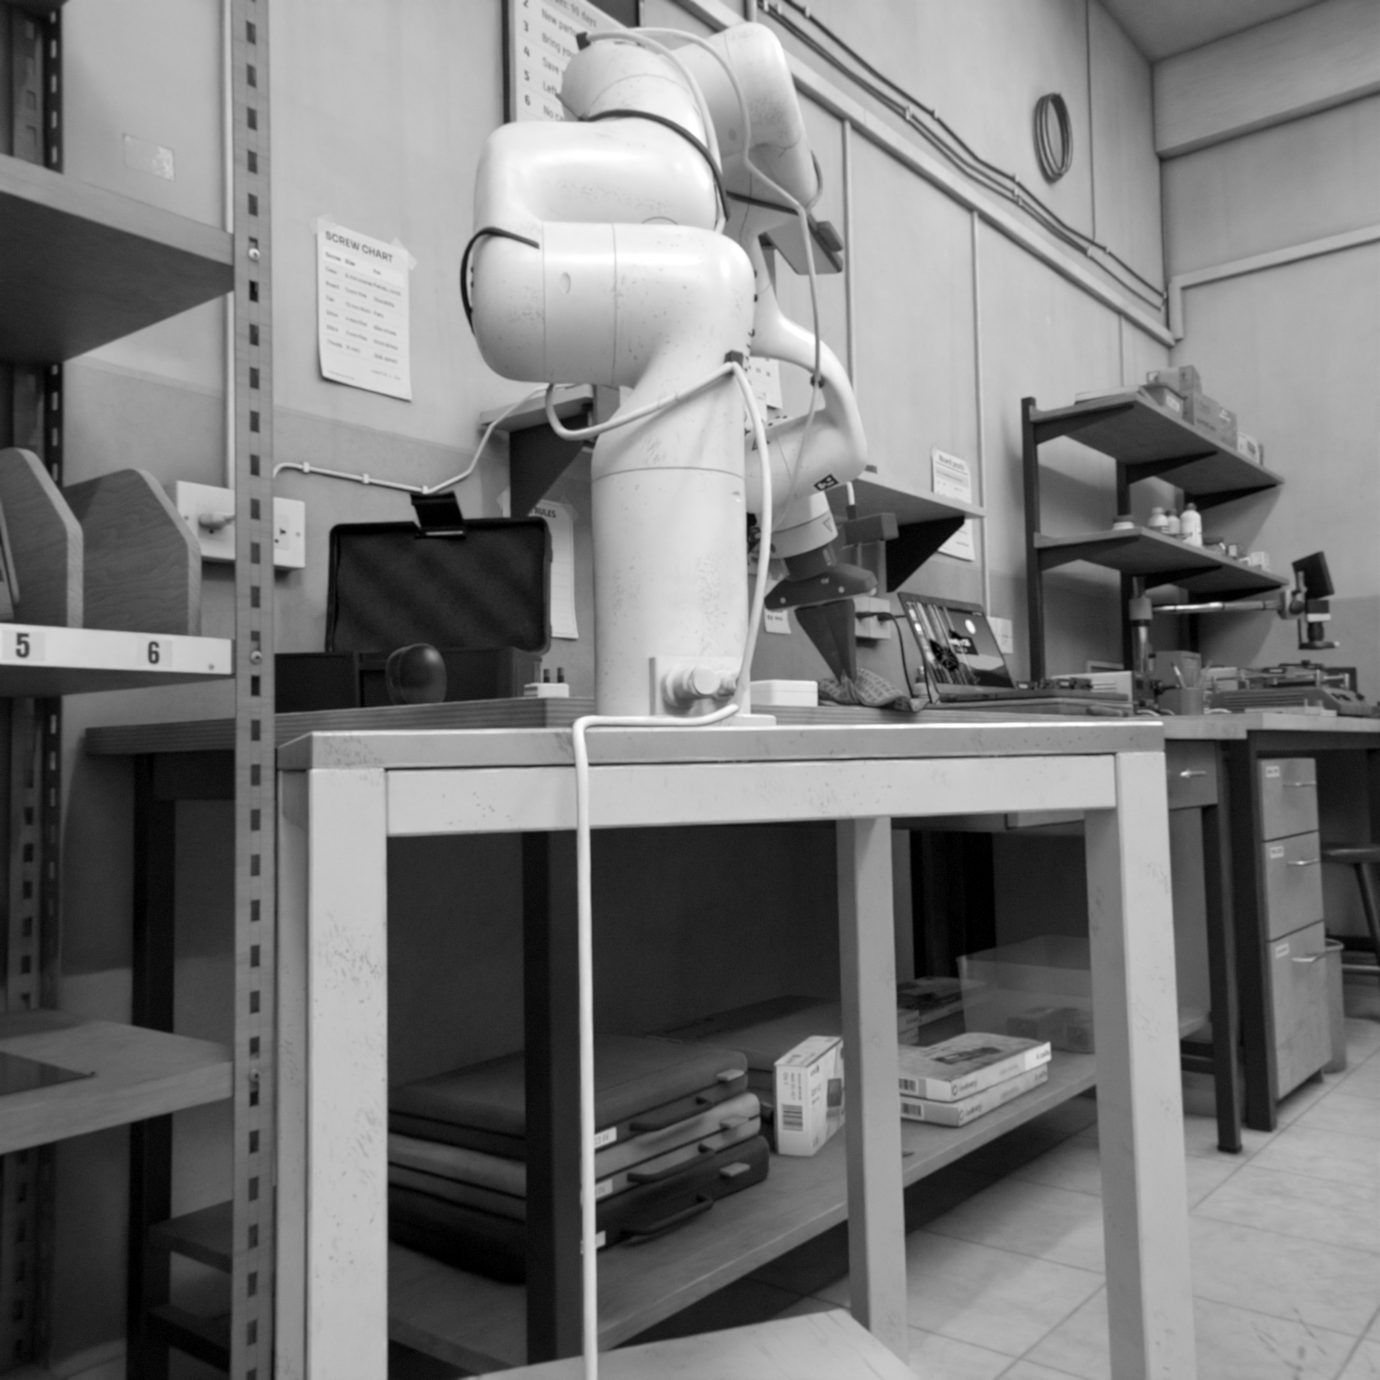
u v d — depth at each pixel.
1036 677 3.229
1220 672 3.577
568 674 2.011
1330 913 3.997
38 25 1.409
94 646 0.998
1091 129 3.884
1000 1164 2.257
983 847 3.095
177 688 1.502
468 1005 1.818
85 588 1.197
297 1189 0.834
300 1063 0.839
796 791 0.632
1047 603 3.469
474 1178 1.239
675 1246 1.260
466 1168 1.247
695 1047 1.501
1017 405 3.384
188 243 1.085
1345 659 3.994
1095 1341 1.581
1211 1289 1.728
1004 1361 1.532
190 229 1.087
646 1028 2.110
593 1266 0.549
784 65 0.977
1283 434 4.128
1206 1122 2.495
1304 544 4.078
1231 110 4.194
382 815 0.563
